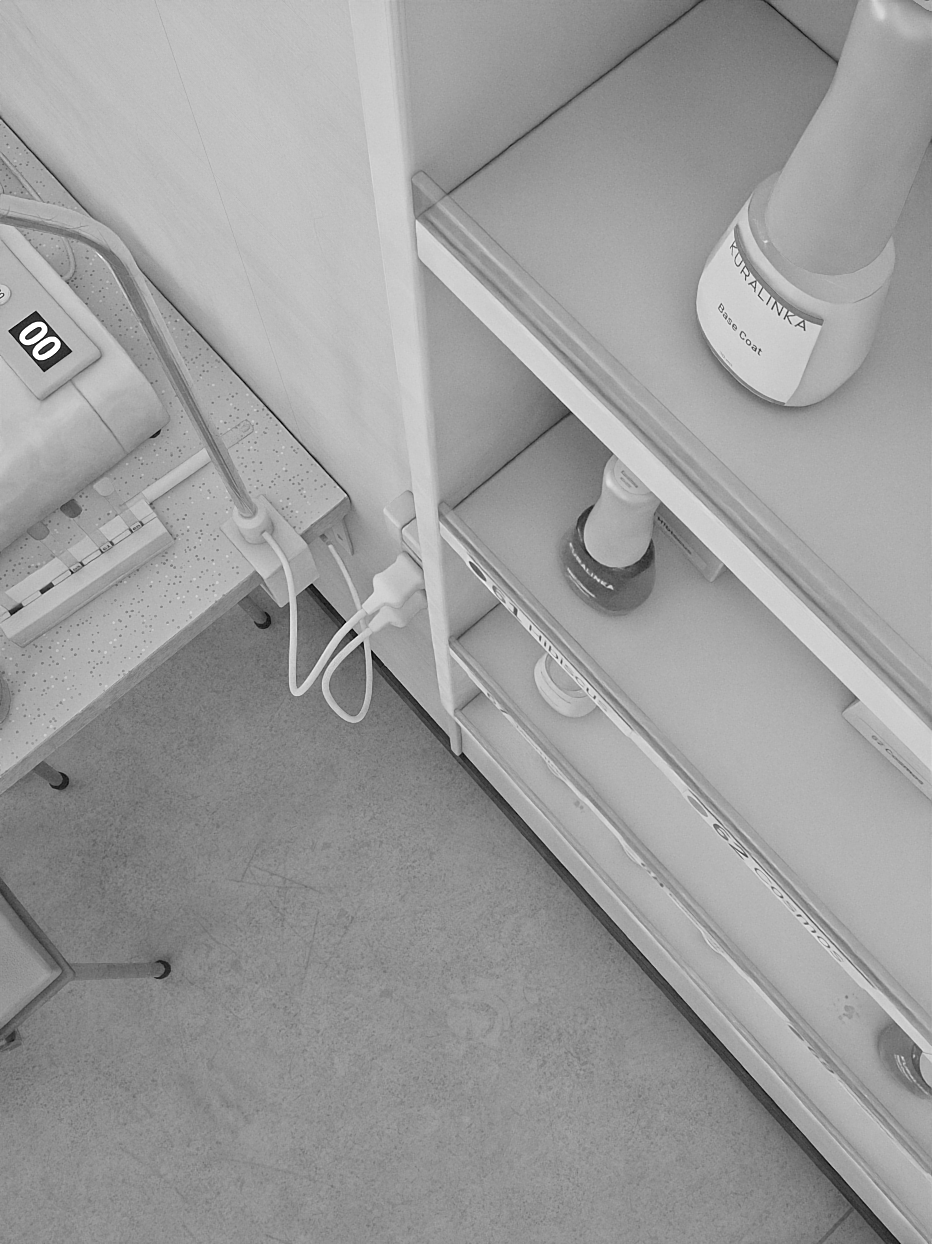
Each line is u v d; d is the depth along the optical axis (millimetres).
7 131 1026
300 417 879
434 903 1564
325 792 1605
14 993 1101
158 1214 1461
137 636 900
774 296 165
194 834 1590
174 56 535
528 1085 1501
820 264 155
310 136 467
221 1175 1473
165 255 869
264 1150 1481
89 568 883
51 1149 1482
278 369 824
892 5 119
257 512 880
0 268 878
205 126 570
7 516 881
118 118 698
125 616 904
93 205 968
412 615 813
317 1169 1475
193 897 1567
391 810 1598
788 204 151
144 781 1610
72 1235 1454
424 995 1532
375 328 573
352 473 866
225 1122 1490
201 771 1614
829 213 147
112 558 886
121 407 884
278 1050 1514
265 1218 1459
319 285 600
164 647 901
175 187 702
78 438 876
